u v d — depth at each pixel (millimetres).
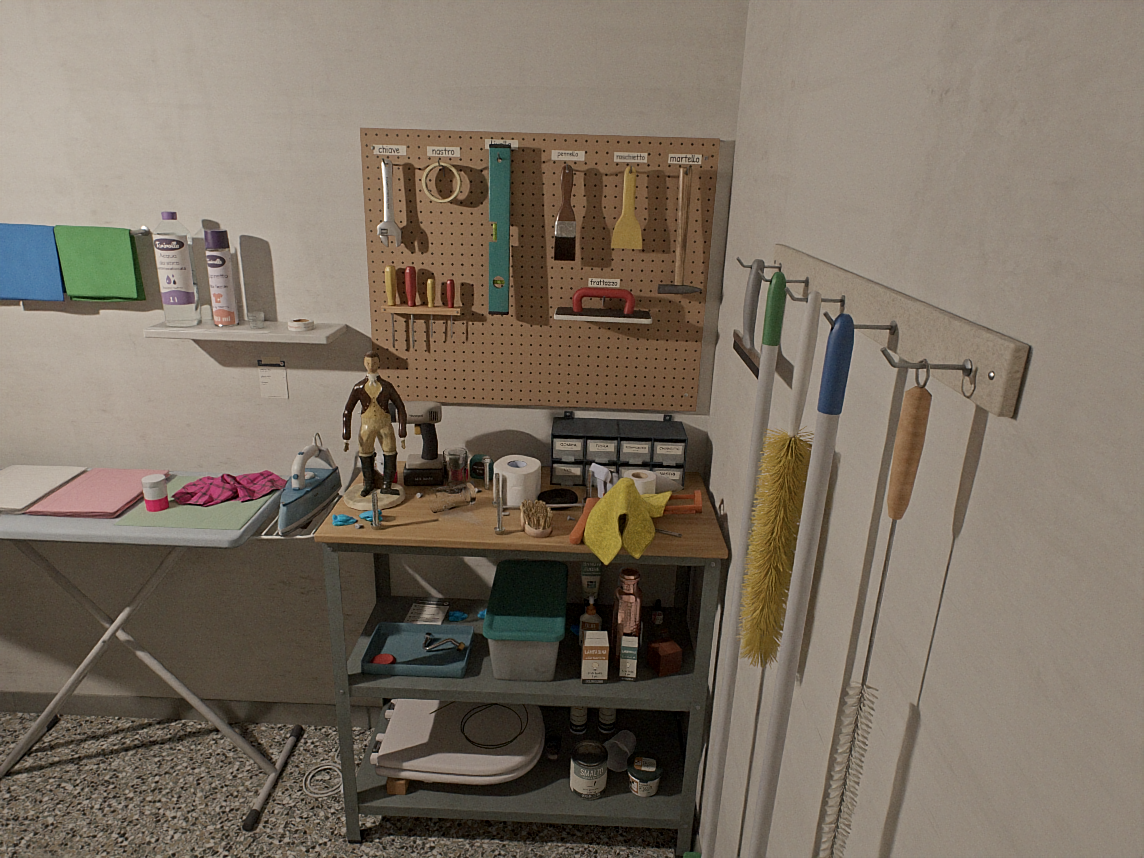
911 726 769
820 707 1050
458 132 1809
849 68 1029
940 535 723
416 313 1915
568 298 1931
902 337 790
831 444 849
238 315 1993
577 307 1871
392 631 2046
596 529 1676
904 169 837
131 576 2263
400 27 1759
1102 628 497
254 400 2069
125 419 2099
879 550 866
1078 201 538
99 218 1921
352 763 1917
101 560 2248
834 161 1077
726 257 1879
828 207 1096
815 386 1126
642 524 1690
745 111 1714
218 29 1771
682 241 1831
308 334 1856
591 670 1862
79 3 1762
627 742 2106
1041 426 571
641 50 1760
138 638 2335
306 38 1772
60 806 2092
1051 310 564
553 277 1915
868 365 920
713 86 1780
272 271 1953
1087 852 504
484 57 1774
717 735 1407
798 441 1012
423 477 1938
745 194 1680
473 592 2248
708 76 1774
